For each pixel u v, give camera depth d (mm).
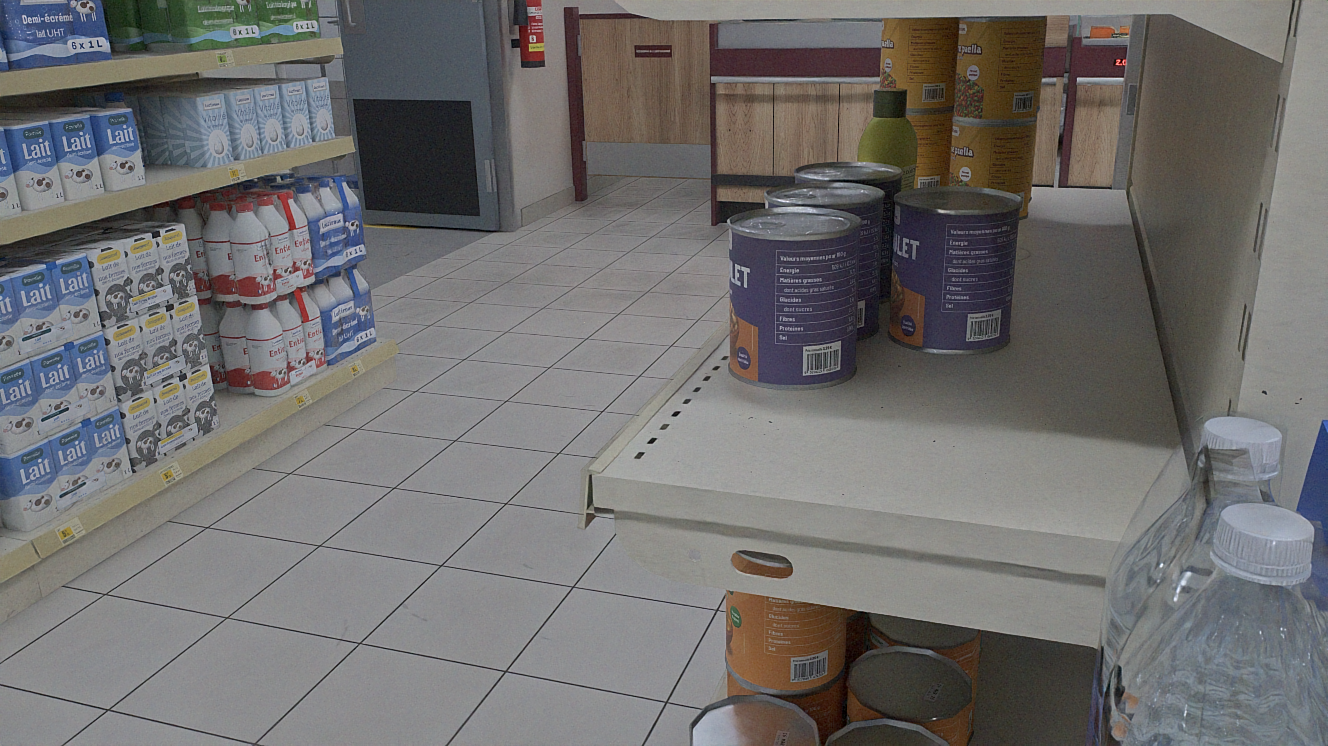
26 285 2181
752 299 816
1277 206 506
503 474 2748
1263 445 463
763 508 664
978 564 635
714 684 1917
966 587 642
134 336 2453
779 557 850
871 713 862
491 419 3092
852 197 925
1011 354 890
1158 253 1035
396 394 3298
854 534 650
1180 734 399
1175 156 967
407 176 5399
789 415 780
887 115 1136
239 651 2050
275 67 3640
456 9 5021
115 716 1876
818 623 858
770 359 822
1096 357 878
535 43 5112
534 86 5449
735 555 861
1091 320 968
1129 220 1335
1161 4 513
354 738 1806
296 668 1994
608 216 5637
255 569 2335
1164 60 1161
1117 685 426
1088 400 792
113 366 2407
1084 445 719
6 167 2185
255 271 2814
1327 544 454
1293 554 386
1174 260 901
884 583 659
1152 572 488
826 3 561
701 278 4452
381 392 3317
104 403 2389
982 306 878
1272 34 503
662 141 5765
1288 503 548
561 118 5777
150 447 2526
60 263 2252
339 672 1979
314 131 3083
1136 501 643
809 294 801
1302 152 496
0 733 1842
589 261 4764
